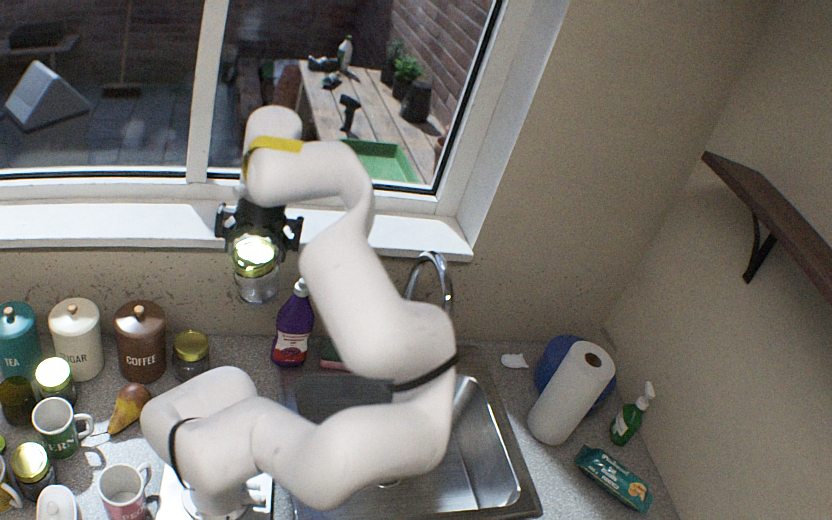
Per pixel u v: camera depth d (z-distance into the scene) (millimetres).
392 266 1285
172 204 1156
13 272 1055
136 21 3719
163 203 1152
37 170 1086
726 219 1137
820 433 894
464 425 1459
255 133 715
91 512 946
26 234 995
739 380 1116
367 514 1288
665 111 1089
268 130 713
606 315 1566
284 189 697
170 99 4007
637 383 1453
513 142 1109
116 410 1060
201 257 1157
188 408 764
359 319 590
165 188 1151
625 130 1116
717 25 930
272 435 690
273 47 4195
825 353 889
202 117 1058
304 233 1185
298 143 708
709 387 1205
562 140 1114
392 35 3338
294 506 1066
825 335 889
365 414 606
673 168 1213
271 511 1050
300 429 684
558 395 1237
